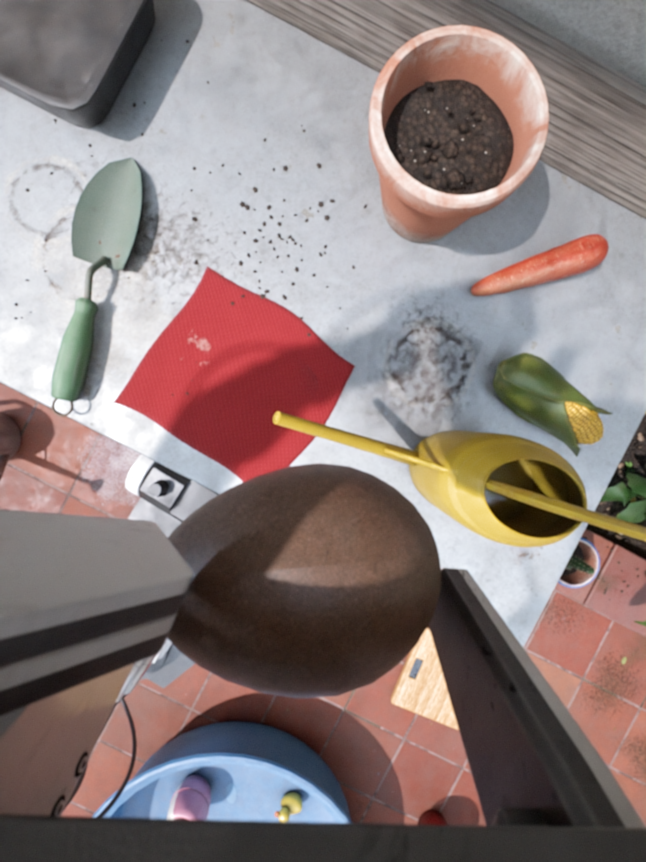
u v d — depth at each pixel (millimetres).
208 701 1236
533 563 422
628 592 804
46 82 401
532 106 303
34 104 397
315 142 412
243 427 413
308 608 68
